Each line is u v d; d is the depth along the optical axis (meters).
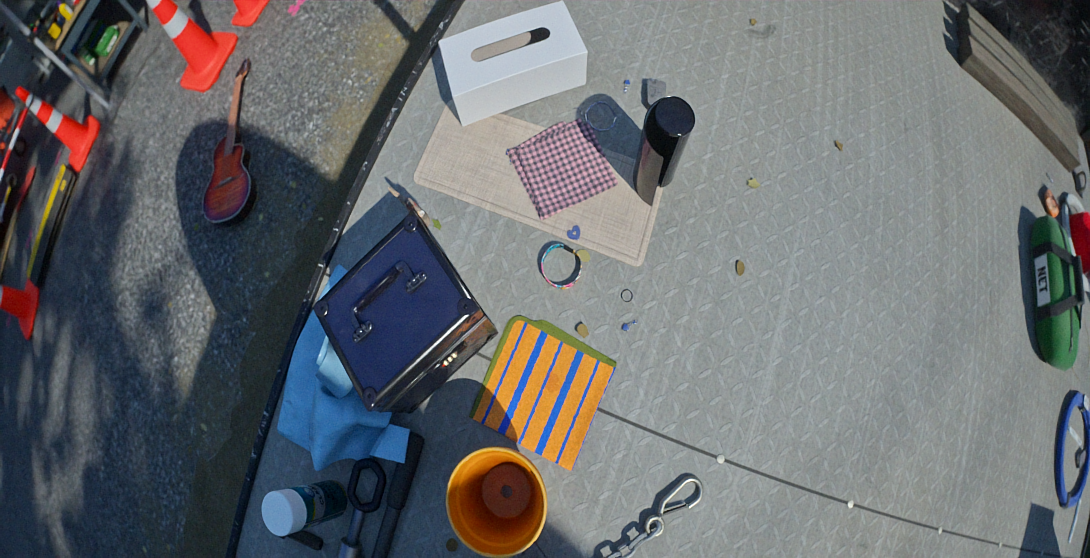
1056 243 0.630
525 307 0.767
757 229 0.782
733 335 0.737
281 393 0.747
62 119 1.908
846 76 0.864
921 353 0.700
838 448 0.674
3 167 1.433
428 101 0.880
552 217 0.801
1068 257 0.590
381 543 0.649
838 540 0.630
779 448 0.684
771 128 0.833
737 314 0.746
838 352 0.717
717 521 0.662
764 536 0.648
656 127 0.741
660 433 0.705
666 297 0.760
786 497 0.661
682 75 0.869
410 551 0.672
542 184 0.812
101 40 2.173
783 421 0.695
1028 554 0.528
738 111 0.844
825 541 0.633
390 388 0.564
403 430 0.671
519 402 0.725
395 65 2.098
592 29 0.908
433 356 0.598
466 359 0.737
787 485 0.667
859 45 0.889
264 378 1.738
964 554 0.575
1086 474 0.516
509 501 0.678
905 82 0.860
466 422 0.725
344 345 0.582
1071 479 0.547
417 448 0.690
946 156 0.806
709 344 0.736
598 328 0.753
